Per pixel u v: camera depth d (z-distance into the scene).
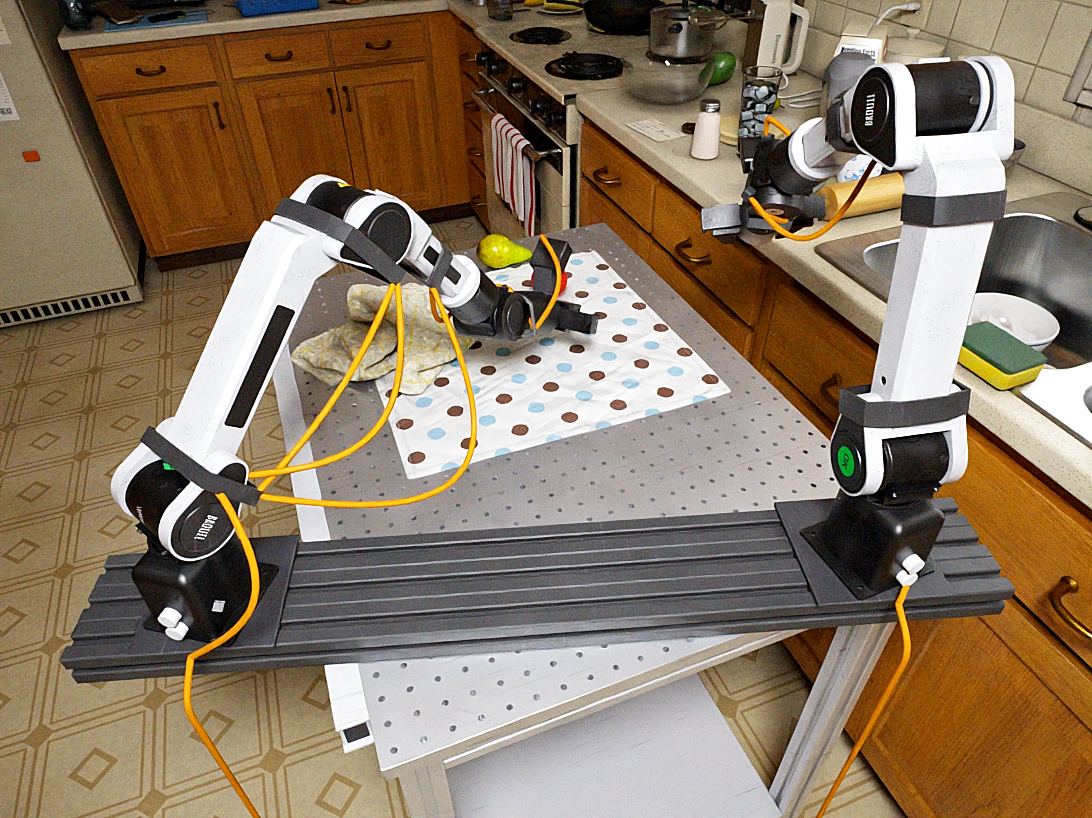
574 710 0.701
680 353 1.056
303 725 1.545
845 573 0.695
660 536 0.747
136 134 2.637
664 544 0.739
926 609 0.702
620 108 1.738
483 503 0.842
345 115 2.841
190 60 2.555
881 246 1.195
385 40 2.732
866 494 0.632
